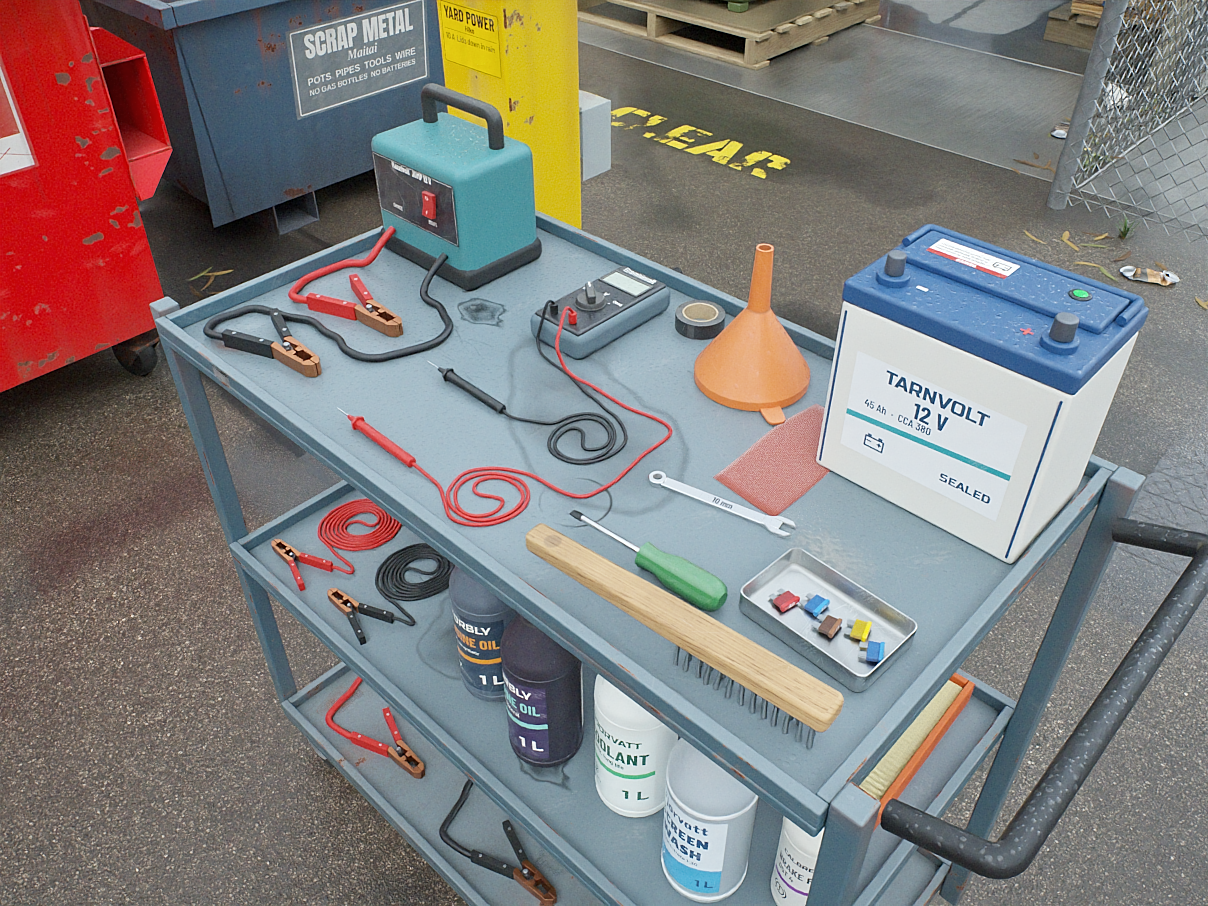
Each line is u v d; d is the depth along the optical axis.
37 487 2.225
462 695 1.171
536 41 1.467
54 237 2.135
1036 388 0.748
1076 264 2.979
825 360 1.083
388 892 1.503
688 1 4.597
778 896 0.960
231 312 1.152
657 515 0.895
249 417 2.420
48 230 2.119
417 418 1.008
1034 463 0.779
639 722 0.943
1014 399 0.765
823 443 0.925
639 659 0.769
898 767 1.069
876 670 0.738
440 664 1.207
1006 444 0.788
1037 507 0.811
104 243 2.222
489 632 1.083
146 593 1.976
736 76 4.260
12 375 2.214
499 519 0.887
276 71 2.861
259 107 2.880
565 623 0.774
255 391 1.014
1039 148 3.648
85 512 2.161
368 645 1.230
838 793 0.654
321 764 1.675
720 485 0.926
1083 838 1.564
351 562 1.341
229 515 1.323
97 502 2.185
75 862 1.543
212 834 1.578
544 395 1.037
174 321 1.129
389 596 1.289
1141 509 2.148
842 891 0.685
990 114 3.907
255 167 2.973
